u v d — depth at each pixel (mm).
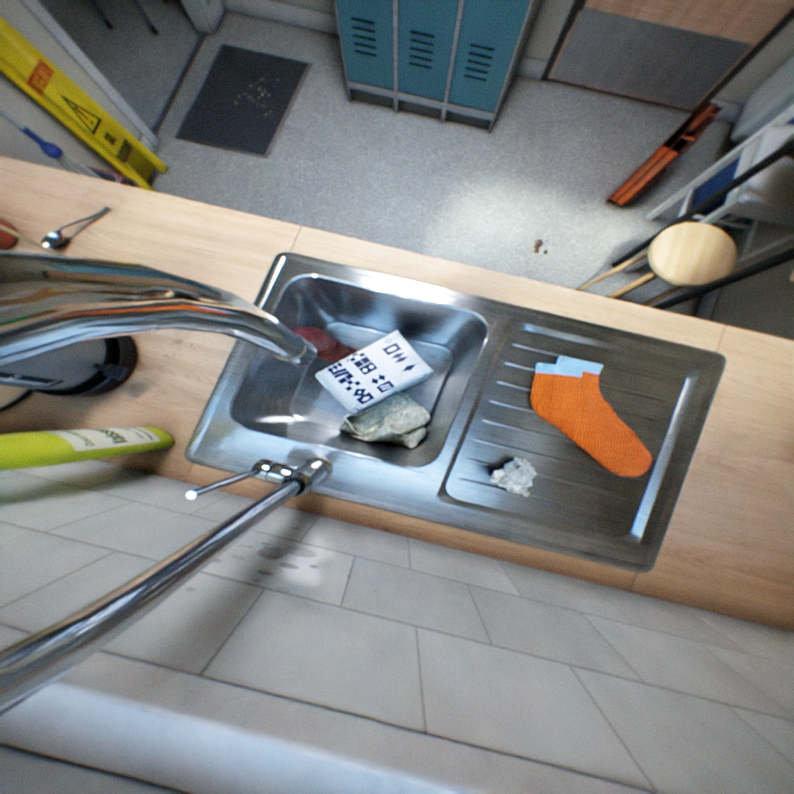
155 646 149
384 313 453
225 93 1364
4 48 857
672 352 372
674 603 353
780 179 867
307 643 173
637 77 1286
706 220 973
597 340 373
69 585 173
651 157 1098
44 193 387
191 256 382
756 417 369
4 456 210
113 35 1387
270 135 1352
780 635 336
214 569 218
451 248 1324
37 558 188
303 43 1385
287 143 1355
